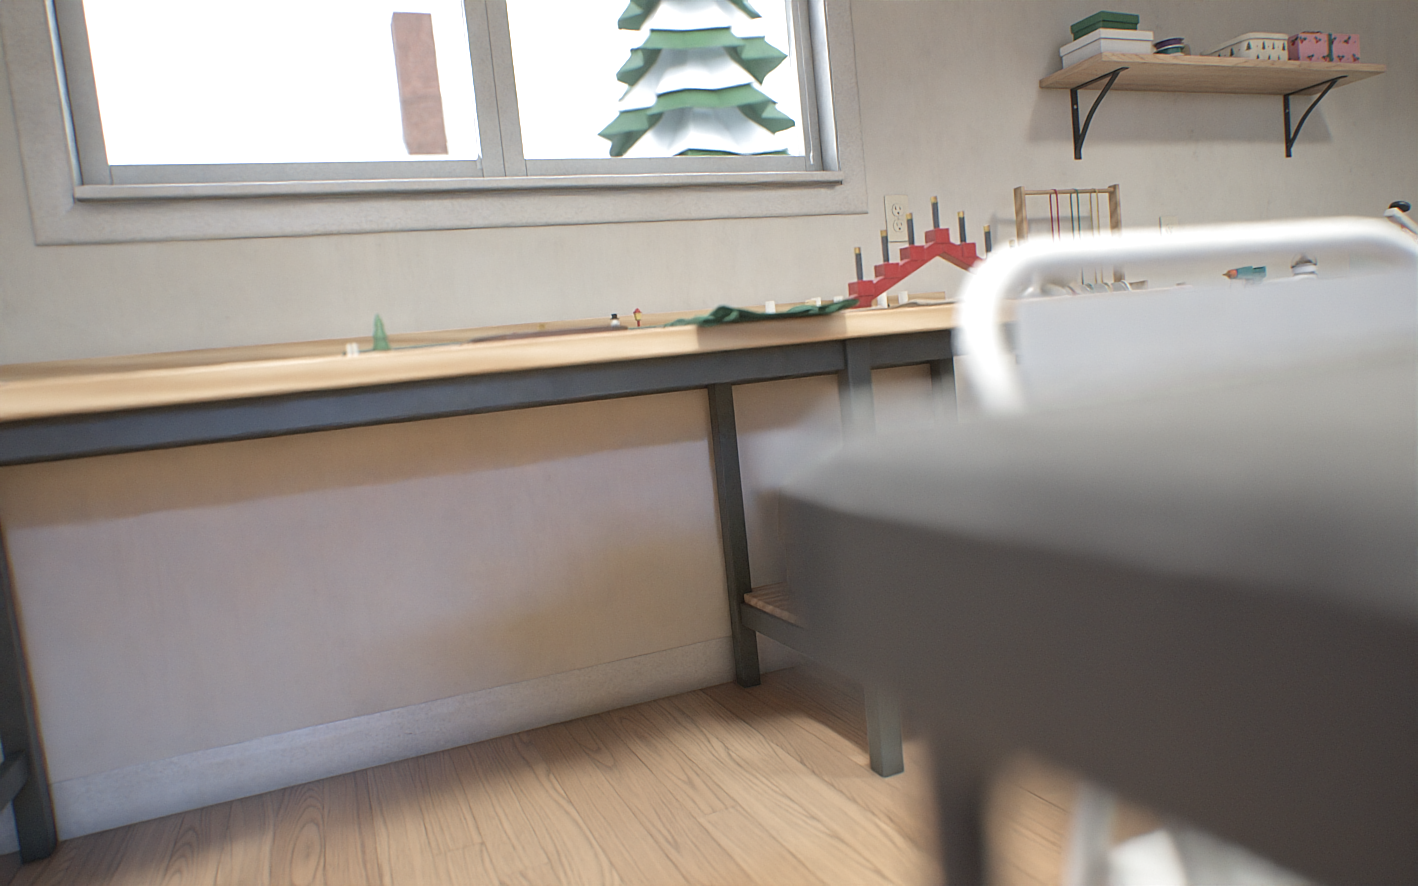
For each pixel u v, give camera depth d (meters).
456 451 1.956
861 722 1.887
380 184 1.845
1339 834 0.098
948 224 2.405
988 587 0.146
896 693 0.175
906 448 0.170
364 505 1.890
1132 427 0.128
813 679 0.206
